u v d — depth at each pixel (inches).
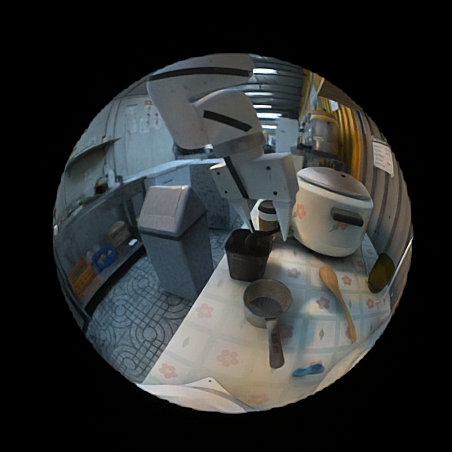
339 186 10.62
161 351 28.73
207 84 3.68
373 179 16.23
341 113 22.45
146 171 65.32
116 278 50.04
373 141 11.57
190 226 35.07
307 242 14.41
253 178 8.31
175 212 31.77
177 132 5.76
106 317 32.85
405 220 6.77
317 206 12.05
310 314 9.45
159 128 74.26
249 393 4.62
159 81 2.55
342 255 12.83
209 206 75.68
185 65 2.06
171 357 6.83
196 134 6.25
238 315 10.09
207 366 6.59
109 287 45.17
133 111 47.82
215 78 3.36
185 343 7.98
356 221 9.25
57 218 22.49
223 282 12.83
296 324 8.95
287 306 9.06
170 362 6.45
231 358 7.18
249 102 5.76
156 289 48.17
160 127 74.65
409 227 5.46
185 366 6.39
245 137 6.61
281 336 8.32
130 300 42.29
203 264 45.13
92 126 24.43
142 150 69.19
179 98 3.87
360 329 6.58
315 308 9.81
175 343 7.87
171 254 35.06
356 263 13.19
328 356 5.86
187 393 3.05
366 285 10.28
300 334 8.18
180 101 4.06
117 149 52.02
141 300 43.20
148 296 45.12
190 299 44.48
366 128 12.74
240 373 6.16
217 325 9.39
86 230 45.64
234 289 12.17
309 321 8.94
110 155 49.20
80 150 24.48
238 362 6.91
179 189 32.44
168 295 46.47
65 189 25.56
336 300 9.97
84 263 44.43
